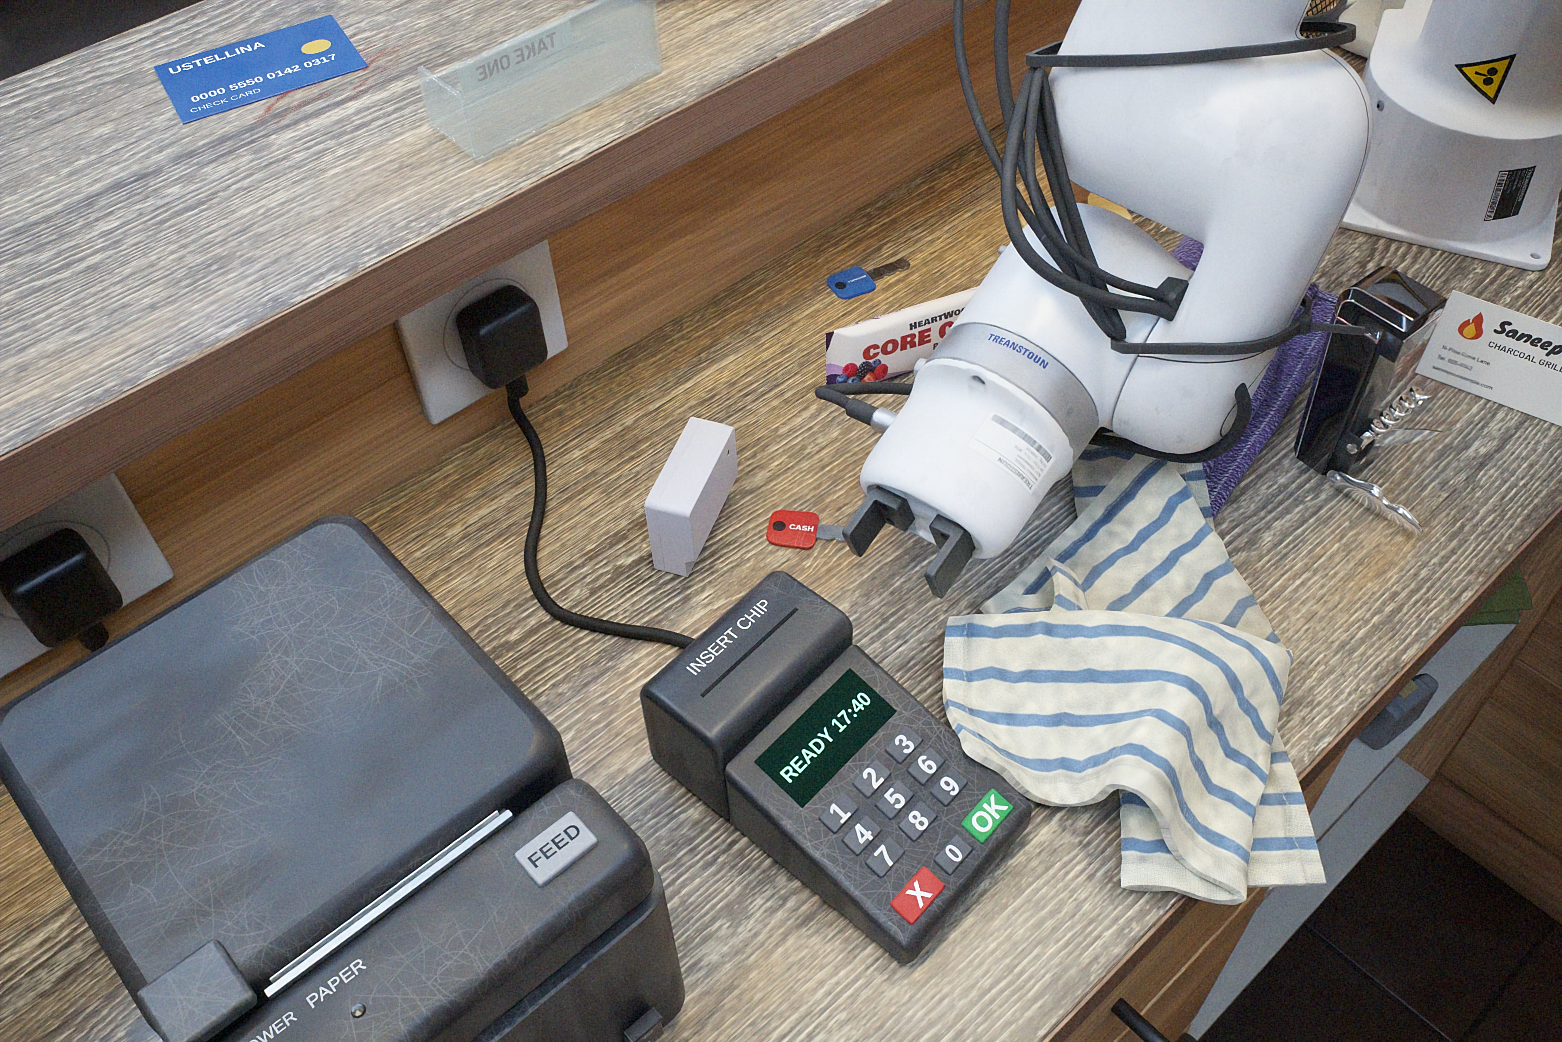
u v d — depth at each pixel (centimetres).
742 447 69.6
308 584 47.4
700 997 51.2
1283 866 53.9
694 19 64.2
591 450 69.7
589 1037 45.3
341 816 41.5
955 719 55.6
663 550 63.0
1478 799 142.8
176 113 60.3
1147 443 57.8
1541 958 140.7
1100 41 50.9
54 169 57.8
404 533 66.5
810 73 64.0
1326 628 61.3
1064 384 55.2
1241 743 55.5
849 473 68.2
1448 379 70.8
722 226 74.4
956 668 58.1
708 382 72.7
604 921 41.4
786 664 53.4
